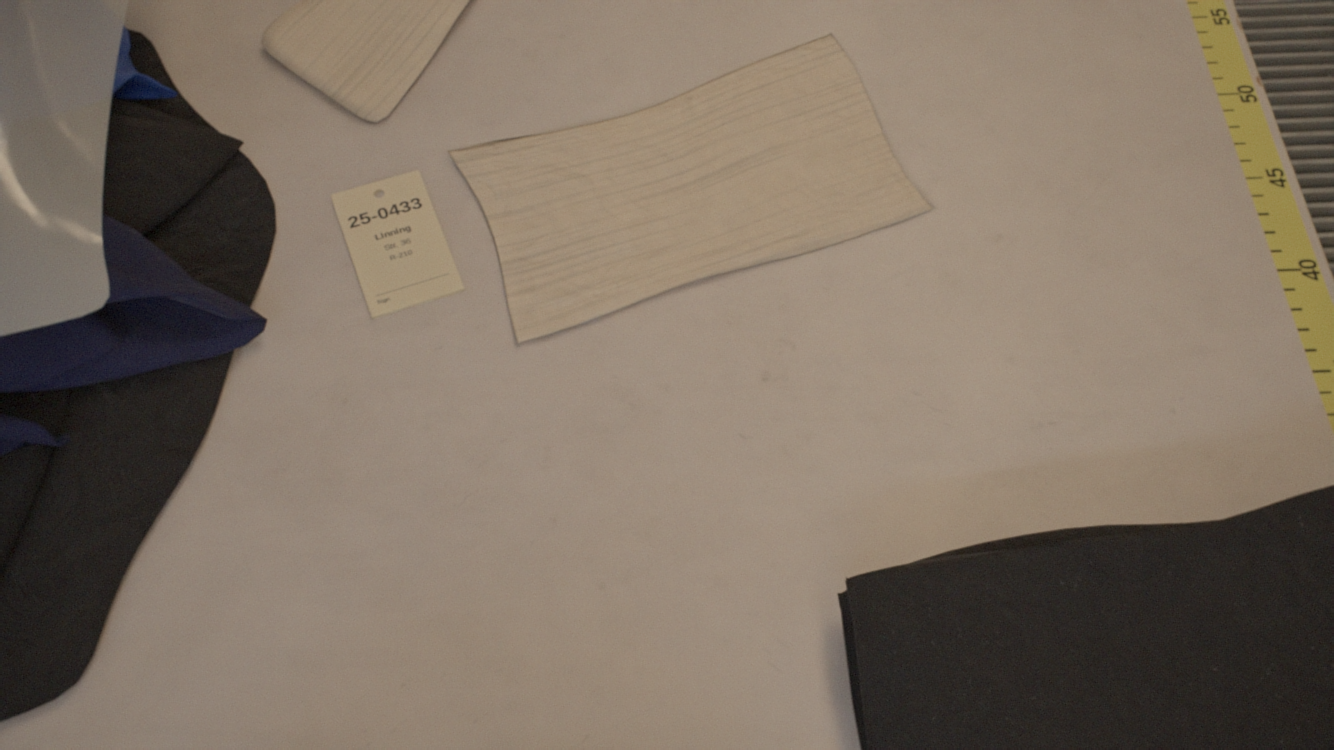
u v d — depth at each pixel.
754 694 0.418
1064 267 0.509
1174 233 0.518
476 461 0.463
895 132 0.547
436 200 0.528
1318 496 0.417
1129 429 0.470
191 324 0.484
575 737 0.410
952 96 0.558
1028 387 0.480
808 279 0.507
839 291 0.503
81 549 0.440
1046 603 0.401
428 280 0.504
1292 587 0.408
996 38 0.576
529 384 0.480
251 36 0.576
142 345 0.472
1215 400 0.477
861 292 0.503
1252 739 0.379
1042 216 0.523
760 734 0.411
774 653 0.425
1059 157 0.539
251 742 0.410
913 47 0.574
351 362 0.486
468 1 0.578
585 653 0.425
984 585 0.403
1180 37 0.576
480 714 0.414
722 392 0.479
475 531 0.448
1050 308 0.499
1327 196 1.692
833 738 0.410
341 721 0.413
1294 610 0.404
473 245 0.515
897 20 0.583
